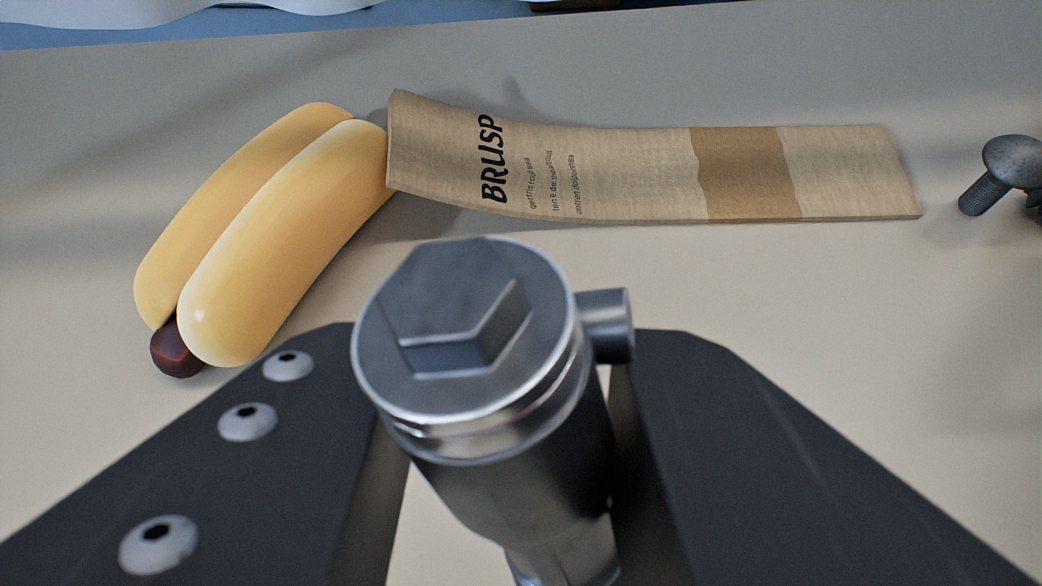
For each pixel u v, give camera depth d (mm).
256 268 273
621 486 91
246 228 276
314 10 399
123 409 288
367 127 315
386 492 86
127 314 308
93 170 344
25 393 289
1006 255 345
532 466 70
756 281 331
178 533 59
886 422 301
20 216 329
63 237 325
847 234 347
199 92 371
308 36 394
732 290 328
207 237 276
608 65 395
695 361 92
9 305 307
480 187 327
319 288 318
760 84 393
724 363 91
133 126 358
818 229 347
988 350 320
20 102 361
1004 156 319
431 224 338
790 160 362
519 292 65
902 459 293
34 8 377
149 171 345
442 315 64
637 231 342
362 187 304
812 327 321
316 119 311
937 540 63
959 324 325
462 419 62
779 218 345
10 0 375
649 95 385
